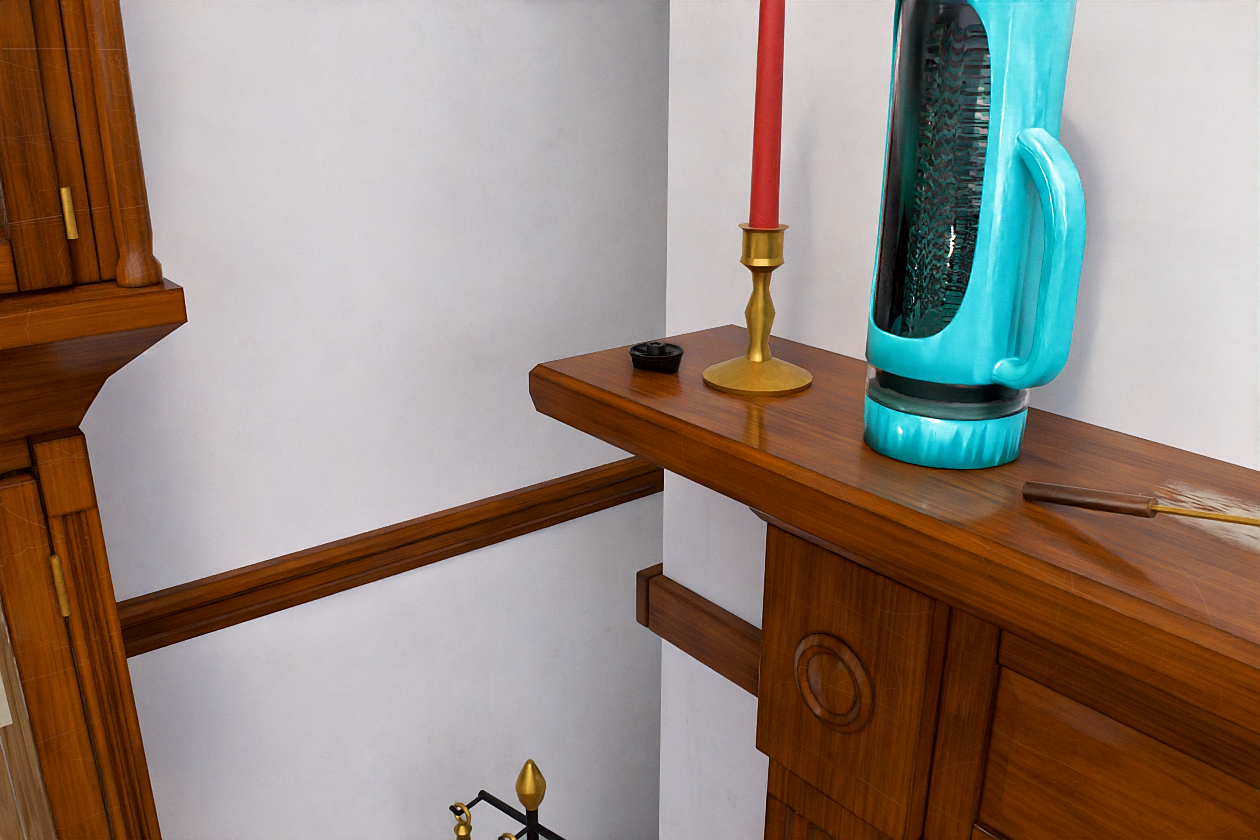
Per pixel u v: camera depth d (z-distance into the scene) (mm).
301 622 1249
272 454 1171
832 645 898
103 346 743
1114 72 671
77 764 847
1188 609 487
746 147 940
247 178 1074
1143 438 707
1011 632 756
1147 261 680
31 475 779
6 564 774
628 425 783
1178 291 668
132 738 872
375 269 1189
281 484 1187
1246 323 639
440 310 1255
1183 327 671
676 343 936
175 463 1105
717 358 890
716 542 1090
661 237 1437
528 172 1280
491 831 1533
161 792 1192
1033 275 620
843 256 880
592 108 1313
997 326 620
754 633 1051
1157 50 647
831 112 858
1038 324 589
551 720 1550
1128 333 700
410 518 1306
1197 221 650
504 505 1362
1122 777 738
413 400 1265
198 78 1019
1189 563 532
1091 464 662
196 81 1018
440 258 1237
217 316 1092
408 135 1171
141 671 1141
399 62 1142
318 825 1340
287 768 1289
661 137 1392
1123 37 661
